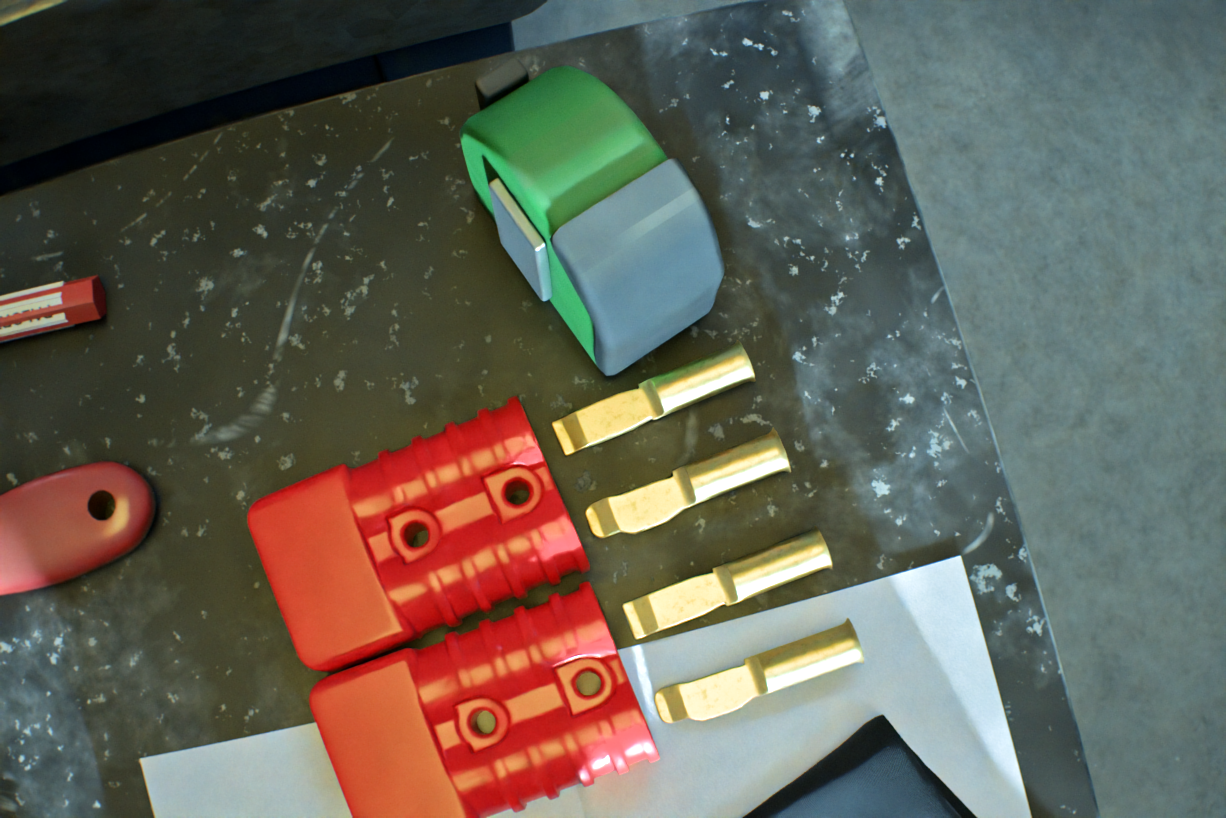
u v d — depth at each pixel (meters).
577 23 1.251
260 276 0.371
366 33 0.412
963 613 0.354
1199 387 1.185
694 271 0.319
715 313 0.372
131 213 0.375
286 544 0.332
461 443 0.340
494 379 0.366
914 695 0.348
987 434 0.366
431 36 0.426
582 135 0.306
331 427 0.362
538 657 0.327
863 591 0.354
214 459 0.359
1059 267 1.208
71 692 0.342
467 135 0.328
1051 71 1.256
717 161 0.383
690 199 0.307
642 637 0.351
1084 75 1.257
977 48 1.259
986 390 1.178
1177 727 1.111
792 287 0.374
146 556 0.352
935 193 1.221
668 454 0.363
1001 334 1.191
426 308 0.370
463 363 0.367
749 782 0.342
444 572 0.332
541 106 0.314
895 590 0.355
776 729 0.345
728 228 0.378
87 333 0.366
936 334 0.373
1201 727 1.111
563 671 0.330
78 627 0.346
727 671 0.344
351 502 0.335
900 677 0.349
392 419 0.363
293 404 0.363
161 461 0.358
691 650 0.350
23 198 0.375
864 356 0.370
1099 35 1.269
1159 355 1.191
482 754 0.321
